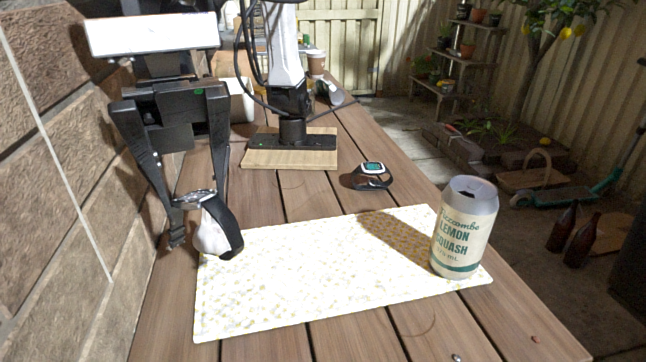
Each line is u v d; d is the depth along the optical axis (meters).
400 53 3.456
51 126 0.272
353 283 0.441
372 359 0.357
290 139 0.747
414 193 0.629
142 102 0.305
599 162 2.152
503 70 2.881
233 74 1.168
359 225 0.542
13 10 0.243
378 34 3.260
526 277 1.461
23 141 0.240
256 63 0.637
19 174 0.229
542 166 2.123
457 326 0.390
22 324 0.214
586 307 1.322
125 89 0.276
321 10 3.051
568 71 2.259
